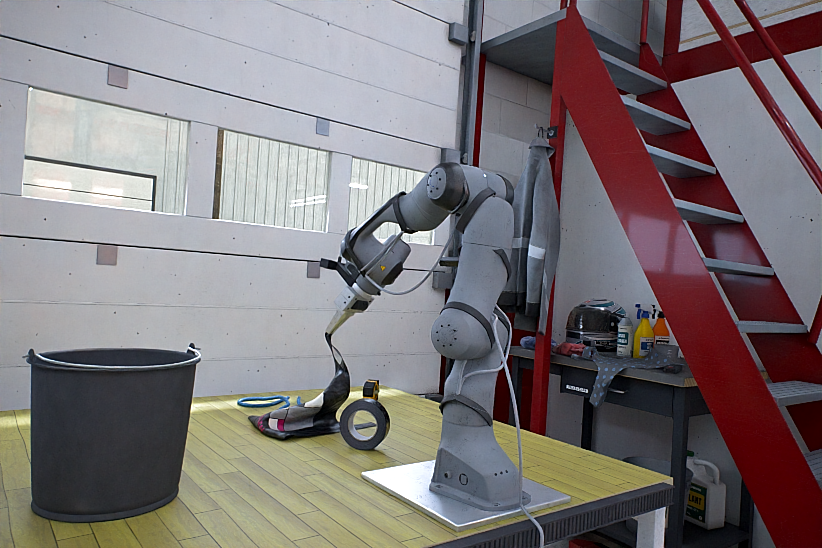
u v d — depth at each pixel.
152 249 2.104
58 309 1.939
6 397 1.865
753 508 2.562
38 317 1.907
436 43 2.848
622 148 2.322
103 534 0.979
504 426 1.911
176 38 2.128
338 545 0.987
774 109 1.898
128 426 1.028
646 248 2.217
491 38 3.145
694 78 2.911
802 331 2.261
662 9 4.111
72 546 0.933
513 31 2.831
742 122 2.720
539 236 2.404
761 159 2.647
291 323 2.440
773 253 2.587
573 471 1.480
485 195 1.256
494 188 1.315
